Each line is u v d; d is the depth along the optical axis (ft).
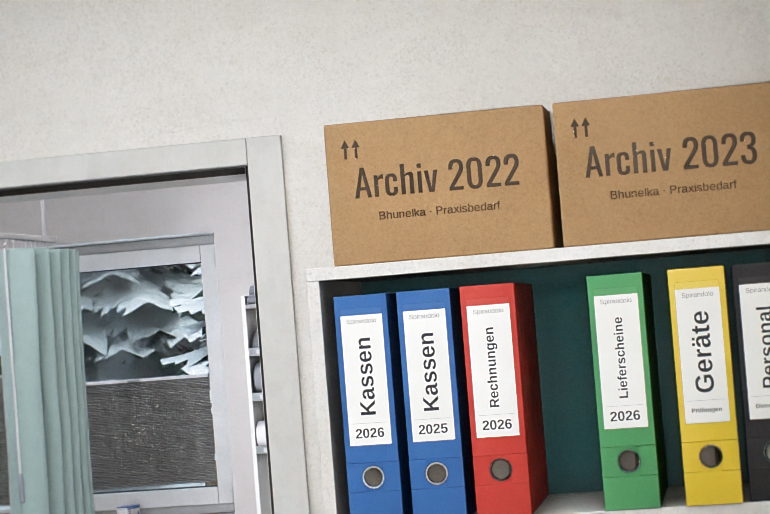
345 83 10.168
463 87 10.053
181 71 10.334
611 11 9.917
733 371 9.694
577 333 9.840
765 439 8.724
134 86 10.381
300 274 10.198
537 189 8.994
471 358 8.951
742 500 8.719
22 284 24.362
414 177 9.091
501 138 9.025
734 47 9.800
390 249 9.105
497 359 8.930
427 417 8.996
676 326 8.782
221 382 30.989
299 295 10.197
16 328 24.350
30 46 10.493
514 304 8.922
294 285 10.203
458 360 9.093
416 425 9.005
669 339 9.755
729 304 9.702
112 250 31.432
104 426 31.415
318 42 10.198
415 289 9.997
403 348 9.023
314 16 10.204
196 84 10.318
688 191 8.858
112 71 10.405
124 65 10.393
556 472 9.850
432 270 9.004
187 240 31.202
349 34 10.168
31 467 24.288
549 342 9.866
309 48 10.207
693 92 8.860
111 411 31.391
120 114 10.393
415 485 9.003
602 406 8.849
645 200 8.893
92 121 10.422
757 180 8.801
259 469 29.039
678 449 9.738
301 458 10.149
